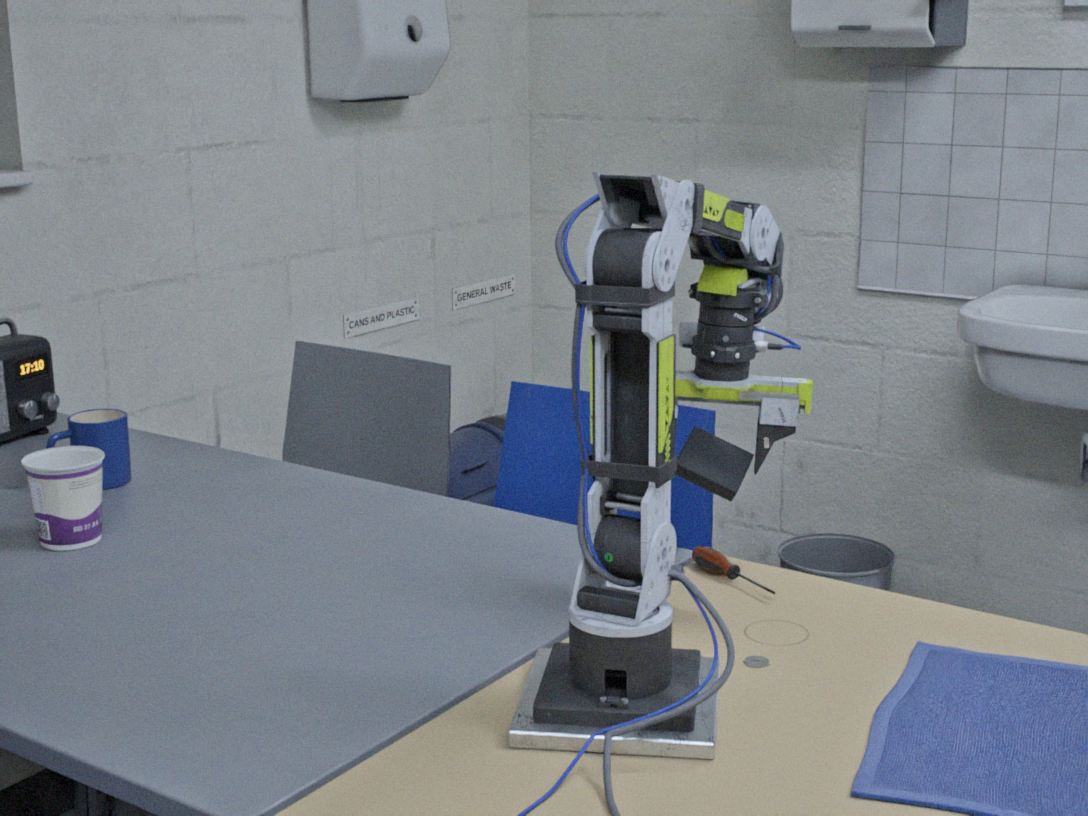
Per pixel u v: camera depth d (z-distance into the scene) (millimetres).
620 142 3342
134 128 2531
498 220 3425
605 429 1342
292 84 2823
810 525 3272
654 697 1319
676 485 2167
